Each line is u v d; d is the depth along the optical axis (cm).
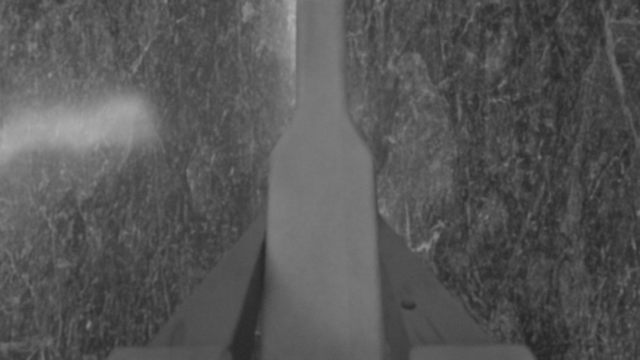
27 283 20.9
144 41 22.2
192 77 22.2
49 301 20.9
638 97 23.3
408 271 12.8
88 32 22.1
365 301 13.9
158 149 21.8
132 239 21.4
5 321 20.7
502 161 22.6
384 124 22.5
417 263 13.2
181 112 22.0
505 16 23.3
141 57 22.2
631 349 22.1
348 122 16.8
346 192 15.5
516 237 22.3
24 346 20.7
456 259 22.0
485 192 22.4
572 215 22.5
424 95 22.7
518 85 23.0
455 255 22.1
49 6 22.2
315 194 15.4
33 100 21.7
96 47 22.1
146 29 22.3
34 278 21.0
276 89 22.4
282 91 22.4
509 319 21.9
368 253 14.6
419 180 22.3
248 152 22.0
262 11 22.7
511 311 21.9
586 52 23.3
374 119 22.5
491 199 22.4
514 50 23.2
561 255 22.3
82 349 20.8
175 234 21.5
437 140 22.5
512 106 22.9
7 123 21.5
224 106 22.1
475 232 22.2
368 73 22.7
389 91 22.6
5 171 21.3
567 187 22.6
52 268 21.1
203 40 22.4
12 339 20.7
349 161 16.0
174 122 22.0
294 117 16.8
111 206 21.4
